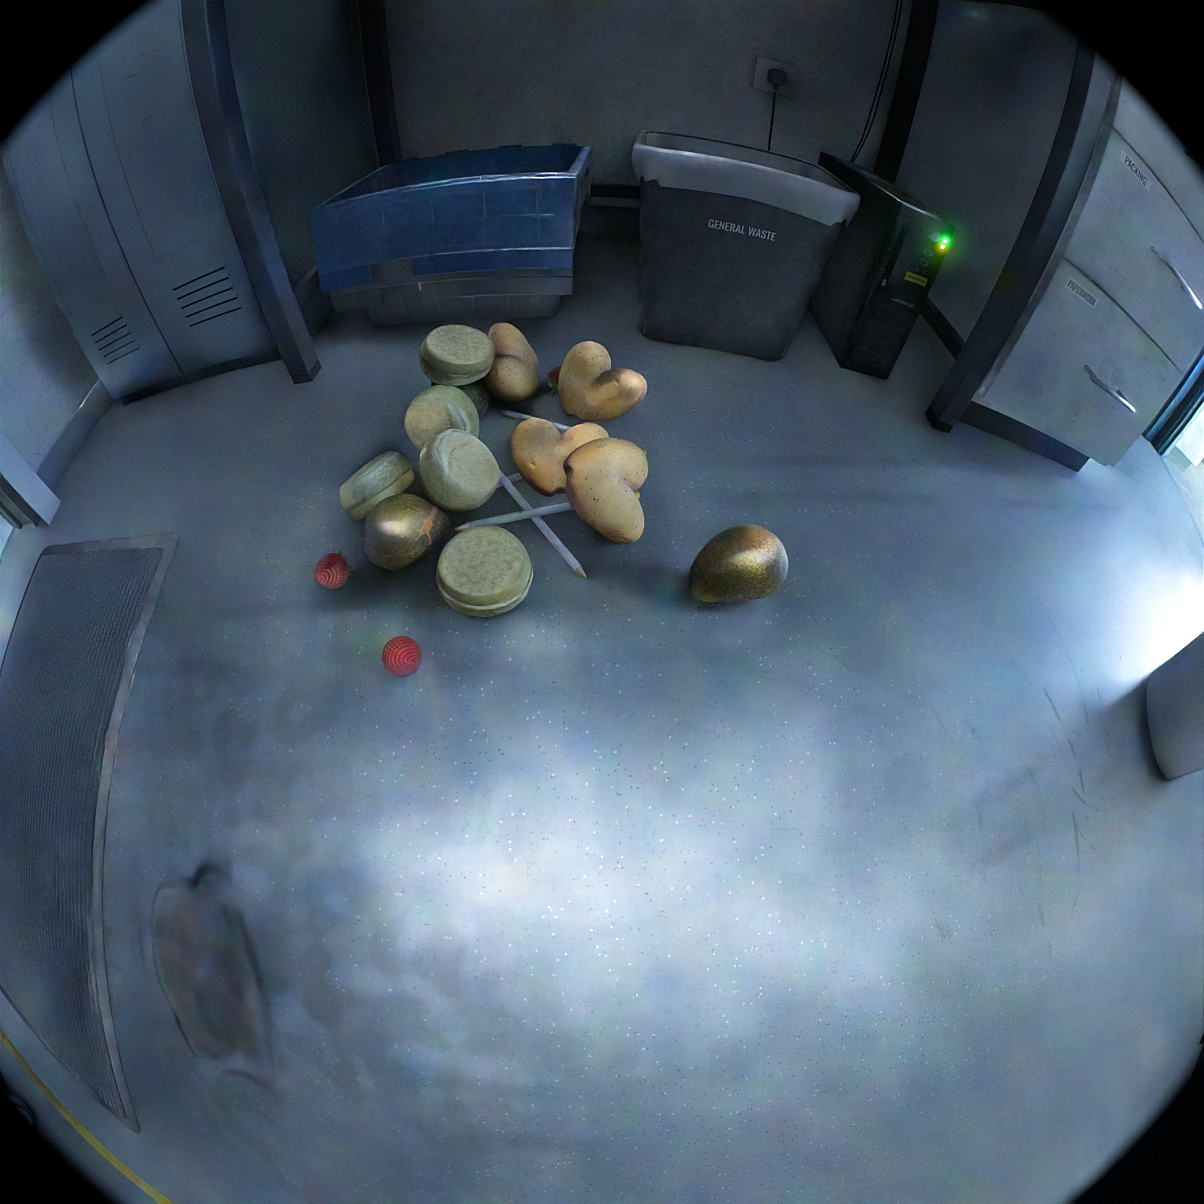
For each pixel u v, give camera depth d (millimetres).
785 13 305
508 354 541
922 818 379
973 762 401
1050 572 521
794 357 683
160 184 278
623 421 587
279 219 480
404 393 614
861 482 563
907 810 384
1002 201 330
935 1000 288
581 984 322
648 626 465
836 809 388
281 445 575
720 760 410
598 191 749
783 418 607
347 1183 181
